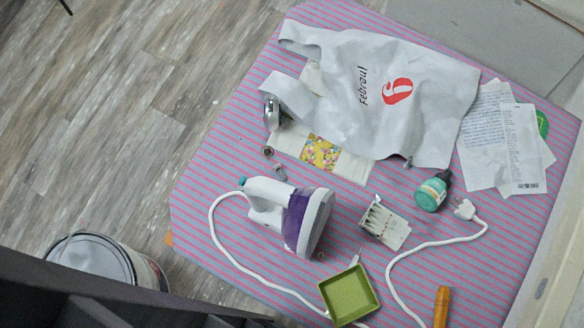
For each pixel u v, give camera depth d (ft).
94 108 6.589
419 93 3.225
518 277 2.981
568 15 3.503
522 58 4.465
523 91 3.335
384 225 3.065
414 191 3.157
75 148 6.433
